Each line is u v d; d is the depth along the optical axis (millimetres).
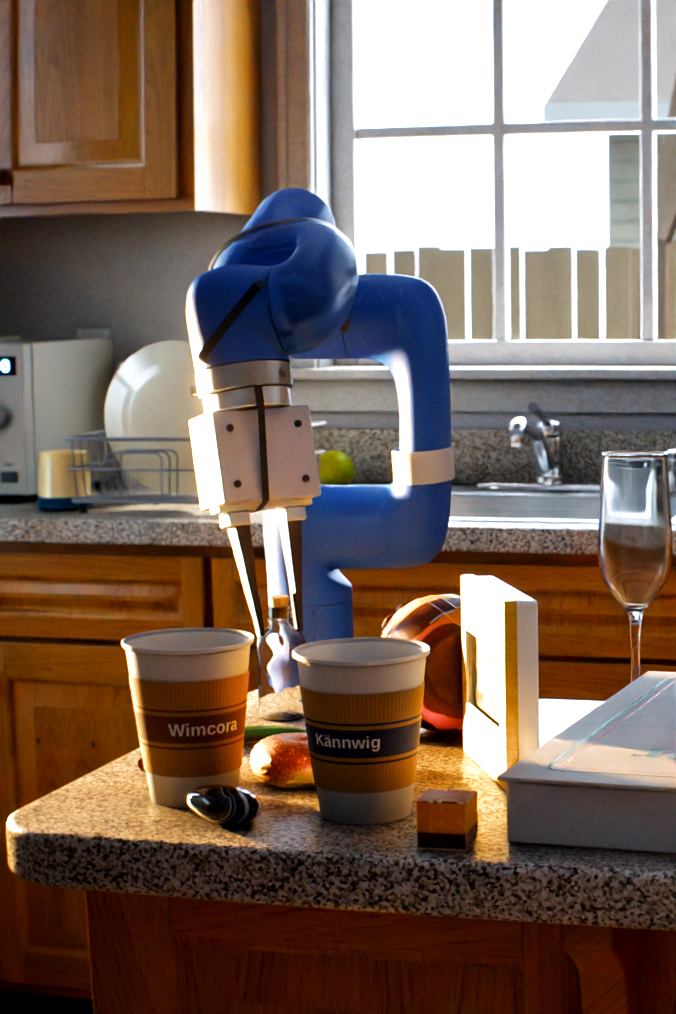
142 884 1276
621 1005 1299
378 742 1302
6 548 3187
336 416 3658
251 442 1618
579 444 3549
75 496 3226
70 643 3174
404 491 1870
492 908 1228
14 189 3382
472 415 3604
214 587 3097
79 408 3517
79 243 3719
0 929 3261
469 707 1498
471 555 3025
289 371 1640
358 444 3634
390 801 1318
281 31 3561
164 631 1407
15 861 1308
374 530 1874
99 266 3717
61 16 3324
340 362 3721
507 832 1273
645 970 1335
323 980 1391
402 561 1891
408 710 1312
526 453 3571
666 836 1242
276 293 1603
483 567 3002
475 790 1406
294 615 1647
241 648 1356
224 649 1339
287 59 3571
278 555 1888
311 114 3578
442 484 1880
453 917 1359
